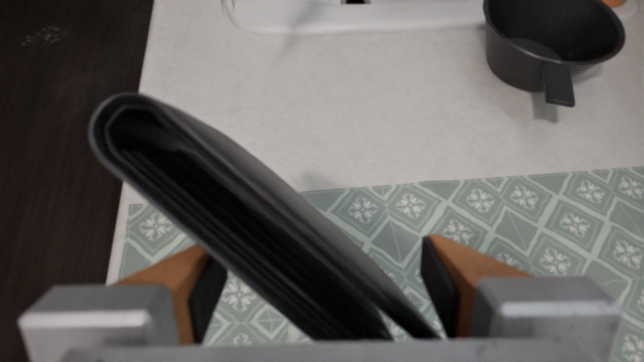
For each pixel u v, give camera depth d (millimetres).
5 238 1107
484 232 305
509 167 344
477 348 67
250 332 260
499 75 396
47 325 74
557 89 319
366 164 339
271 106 368
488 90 393
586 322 76
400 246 296
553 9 410
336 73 395
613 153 358
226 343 256
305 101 374
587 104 389
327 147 346
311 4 439
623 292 286
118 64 1488
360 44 420
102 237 1122
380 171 335
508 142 359
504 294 79
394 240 299
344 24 422
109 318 74
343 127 359
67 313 75
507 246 300
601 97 395
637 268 295
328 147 346
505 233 306
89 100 1388
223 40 414
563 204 325
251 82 383
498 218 315
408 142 353
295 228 100
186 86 377
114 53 1518
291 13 428
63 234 1121
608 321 76
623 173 345
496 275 95
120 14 1641
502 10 407
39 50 1507
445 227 303
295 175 329
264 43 414
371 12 436
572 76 363
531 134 365
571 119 377
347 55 410
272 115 363
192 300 97
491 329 78
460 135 360
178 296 91
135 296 79
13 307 1011
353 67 401
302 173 331
